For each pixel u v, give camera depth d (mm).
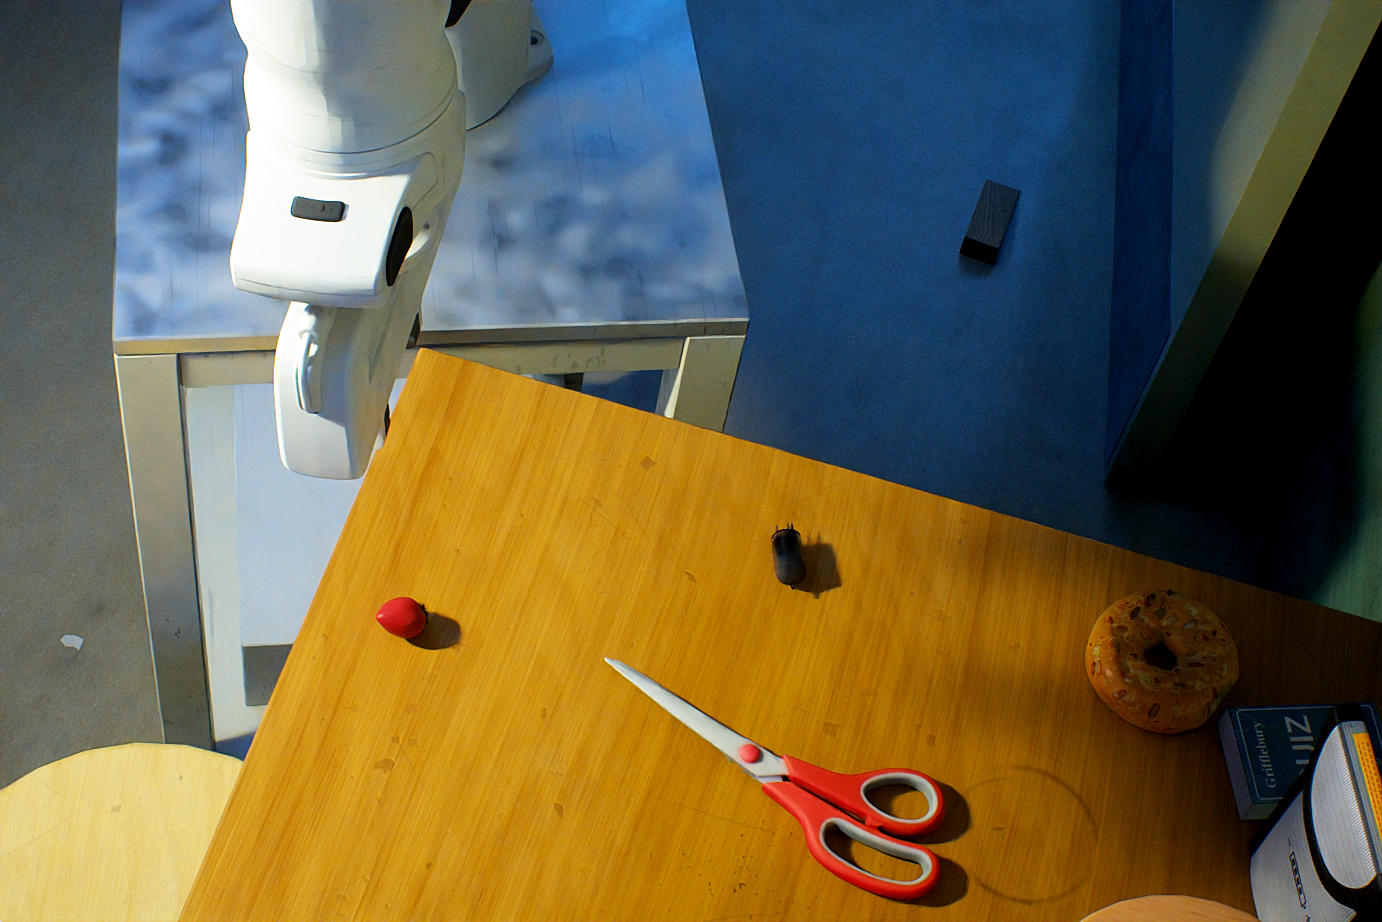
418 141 903
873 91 2586
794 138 2525
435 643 1218
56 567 2076
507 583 1247
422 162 907
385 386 984
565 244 1399
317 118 882
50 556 2082
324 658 1204
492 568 1252
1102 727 1240
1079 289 2445
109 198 2349
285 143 896
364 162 897
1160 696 1225
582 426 1317
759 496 1304
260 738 1171
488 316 1358
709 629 1246
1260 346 2431
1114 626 1253
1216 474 2317
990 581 1289
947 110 2584
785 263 2412
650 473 1304
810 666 1240
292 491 1861
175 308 1331
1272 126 1863
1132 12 2624
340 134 885
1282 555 2172
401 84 880
